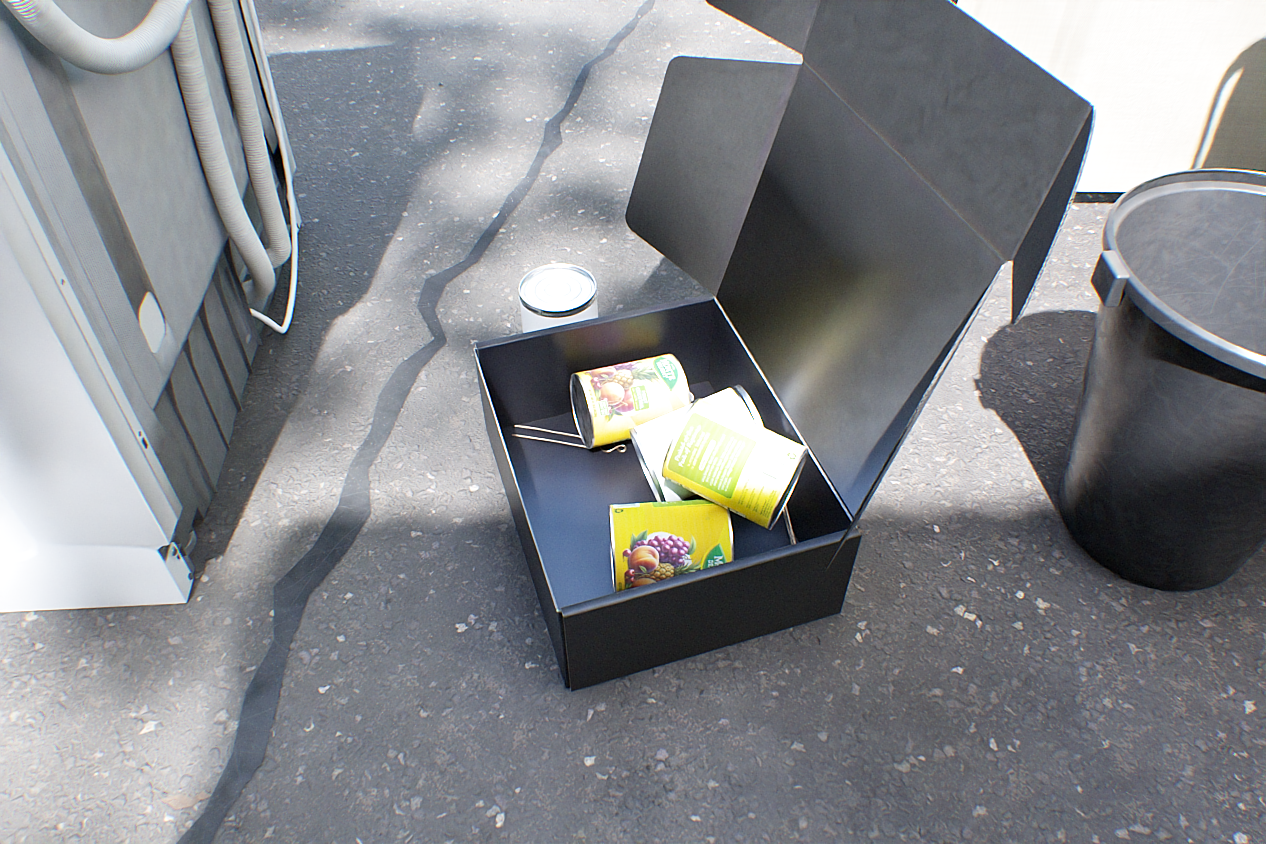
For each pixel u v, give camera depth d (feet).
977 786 2.420
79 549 2.614
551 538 2.985
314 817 2.379
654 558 2.686
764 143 2.870
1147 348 2.329
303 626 2.772
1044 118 1.905
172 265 2.778
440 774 2.459
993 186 2.050
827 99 2.601
